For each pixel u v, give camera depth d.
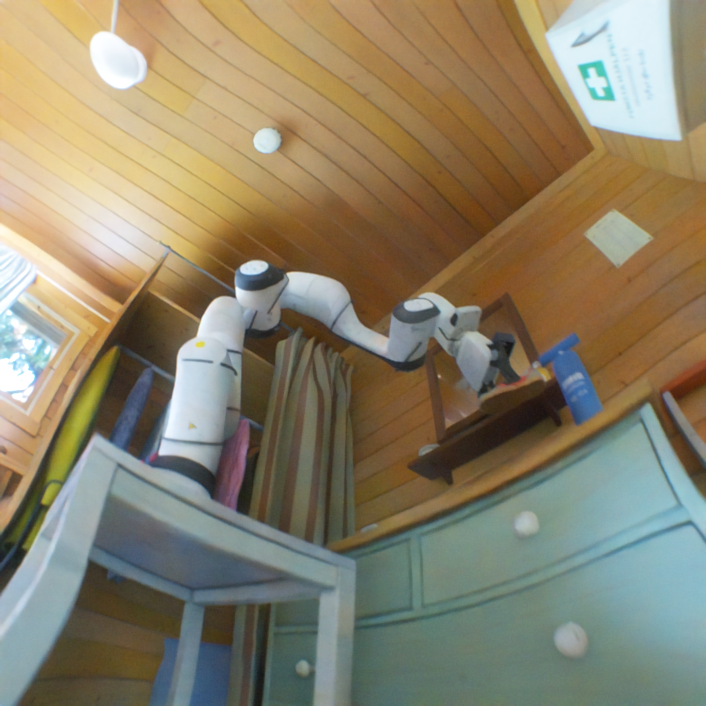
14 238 1.457
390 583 0.546
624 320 0.844
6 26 0.961
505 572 0.413
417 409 1.381
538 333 1.099
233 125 1.220
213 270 1.687
